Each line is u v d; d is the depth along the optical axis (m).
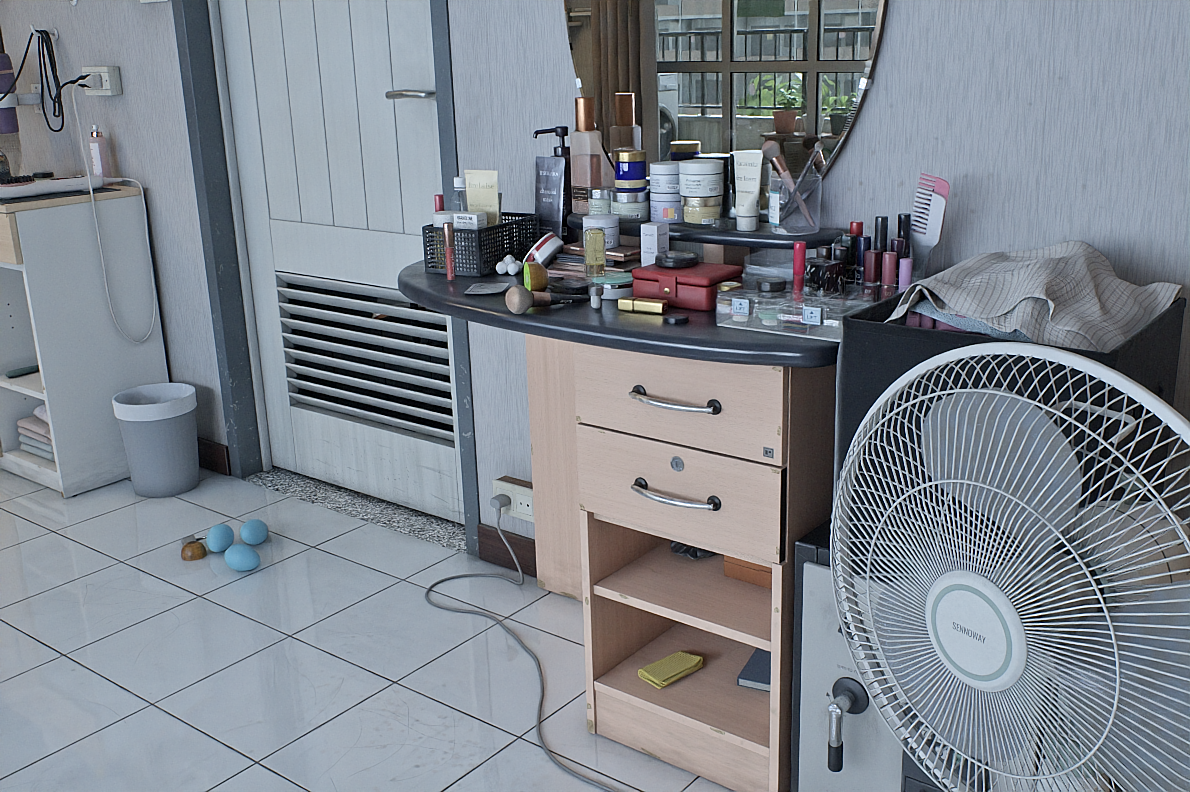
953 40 1.715
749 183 1.852
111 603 2.472
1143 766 0.934
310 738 1.972
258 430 3.169
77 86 3.183
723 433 1.635
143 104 3.014
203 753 1.939
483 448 2.547
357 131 2.683
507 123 2.278
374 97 2.622
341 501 2.970
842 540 1.191
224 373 3.078
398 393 2.837
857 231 1.771
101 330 3.054
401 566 2.604
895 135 1.804
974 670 0.975
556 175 2.120
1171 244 1.602
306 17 2.694
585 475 1.817
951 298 1.437
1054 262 1.446
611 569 1.916
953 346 1.387
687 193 1.904
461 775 1.861
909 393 1.437
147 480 3.022
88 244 2.989
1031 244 1.718
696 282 1.710
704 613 1.778
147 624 2.377
